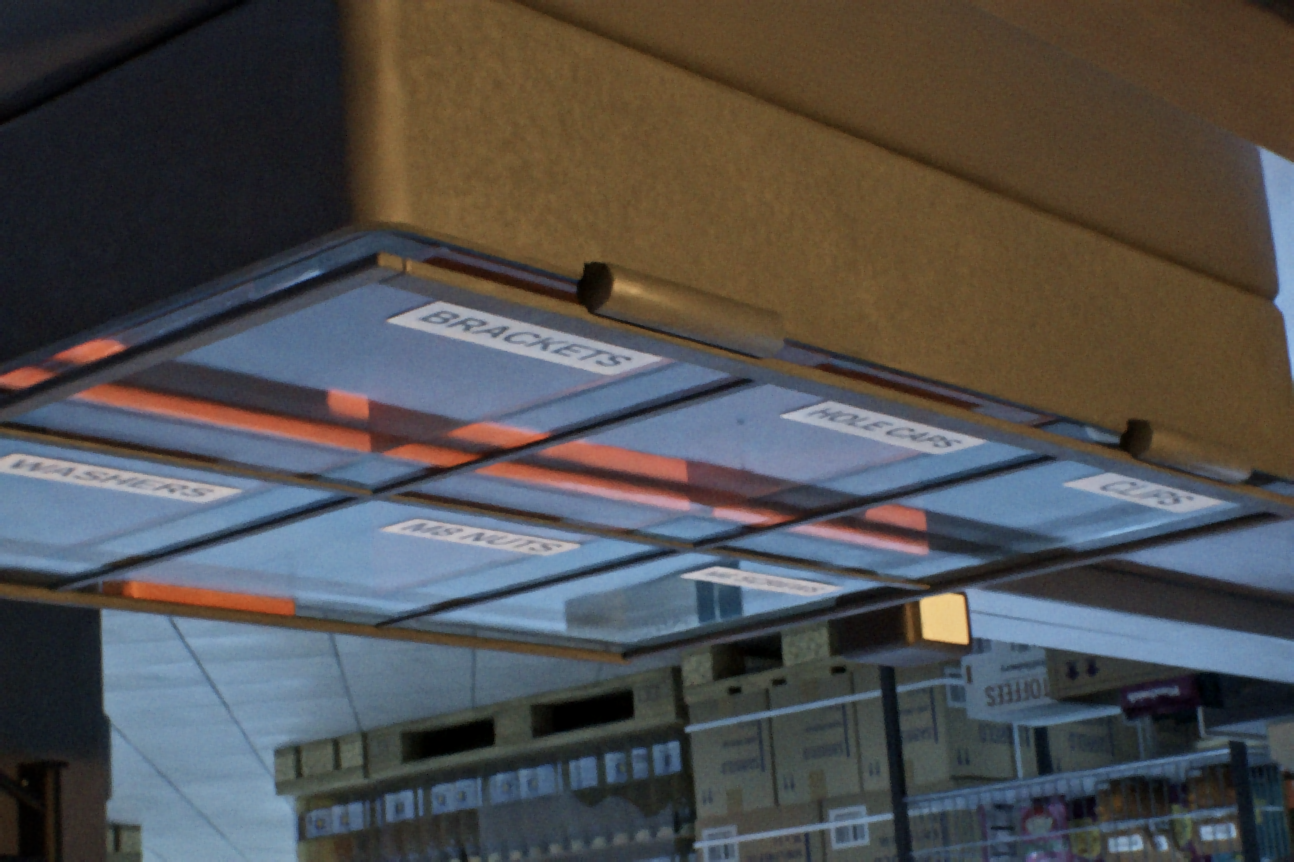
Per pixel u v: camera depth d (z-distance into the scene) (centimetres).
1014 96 50.7
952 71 49.2
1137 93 51.1
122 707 652.1
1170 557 101.3
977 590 96.0
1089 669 495.6
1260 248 62.0
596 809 681.1
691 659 626.3
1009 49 48.3
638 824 677.4
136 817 902.0
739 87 49.1
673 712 651.8
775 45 47.2
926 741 576.5
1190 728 663.9
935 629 92.7
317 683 638.3
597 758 684.4
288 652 590.4
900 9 46.0
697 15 45.6
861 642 92.9
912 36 47.3
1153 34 51.8
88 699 348.7
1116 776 480.7
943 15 46.5
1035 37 47.8
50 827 333.9
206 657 588.5
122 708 653.7
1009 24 47.1
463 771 715.1
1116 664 491.5
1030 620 104.1
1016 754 594.6
